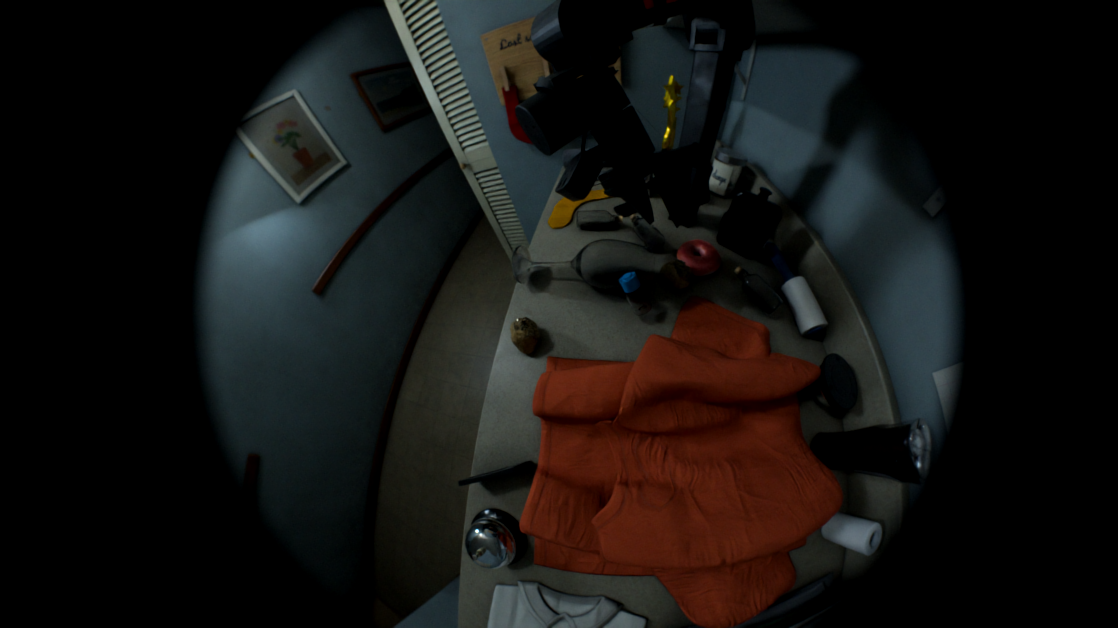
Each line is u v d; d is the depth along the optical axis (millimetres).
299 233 504
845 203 162
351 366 879
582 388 224
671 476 178
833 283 200
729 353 249
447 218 1722
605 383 220
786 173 284
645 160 197
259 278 327
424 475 925
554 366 282
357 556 457
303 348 575
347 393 826
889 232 96
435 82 455
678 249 345
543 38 87
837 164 153
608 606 111
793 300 247
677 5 63
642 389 195
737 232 308
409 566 570
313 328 640
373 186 901
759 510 113
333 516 464
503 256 1796
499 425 252
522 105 125
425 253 1517
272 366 391
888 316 111
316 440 553
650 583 124
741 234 305
